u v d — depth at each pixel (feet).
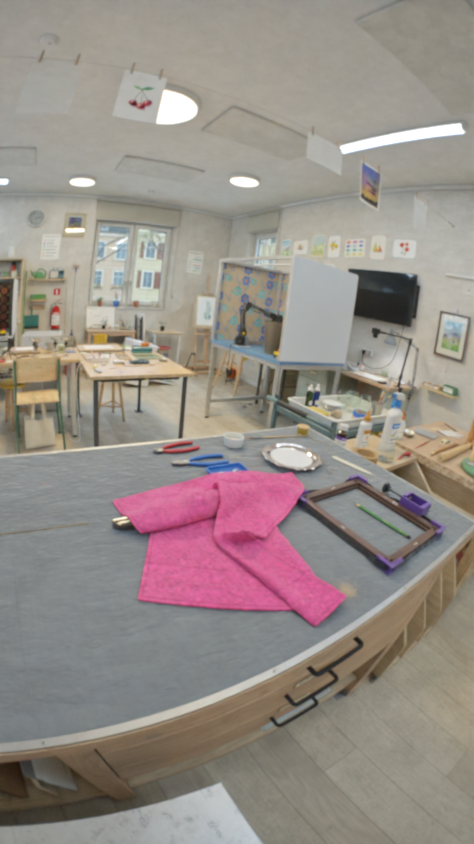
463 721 2.433
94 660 1.096
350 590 1.667
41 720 0.755
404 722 2.668
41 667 0.984
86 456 2.816
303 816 1.630
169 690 1.029
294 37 3.227
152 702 0.961
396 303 10.262
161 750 1.274
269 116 6.511
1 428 9.586
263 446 3.494
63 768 1.572
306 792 1.924
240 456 3.212
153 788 1.902
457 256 8.217
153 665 1.136
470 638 3.846
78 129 7.141
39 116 5.885
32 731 0.697
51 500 2.131
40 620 1.216
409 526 2.290
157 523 1.986
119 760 1.125
